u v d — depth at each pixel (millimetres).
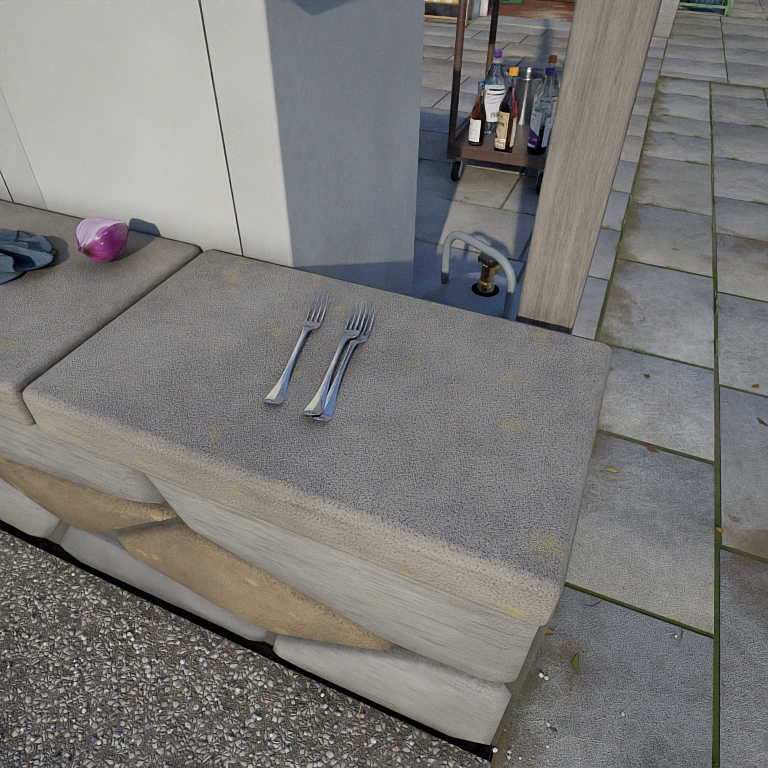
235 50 691
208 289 813
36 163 954
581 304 1671
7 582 1014
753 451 1250
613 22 565
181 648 930
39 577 1022
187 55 721
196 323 752
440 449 591
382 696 829
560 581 486
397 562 544
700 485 1181
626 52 576
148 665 905
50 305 783
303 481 560
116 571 986
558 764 809
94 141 873
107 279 833
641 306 1665
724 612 977
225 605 862
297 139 787
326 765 808
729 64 3829
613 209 2141
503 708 703
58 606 981
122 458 646
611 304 1672
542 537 513
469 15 4858
